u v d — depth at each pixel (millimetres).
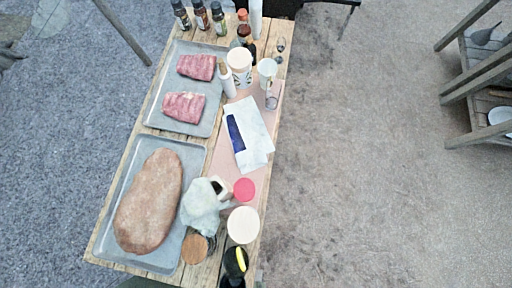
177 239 685
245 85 839
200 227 563
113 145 1759
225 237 685
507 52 1315
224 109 812
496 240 1452
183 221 617
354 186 1596
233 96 836
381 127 1743
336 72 1928
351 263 1432
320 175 1630
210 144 789
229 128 783
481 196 1547
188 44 934
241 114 807
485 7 1530
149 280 844
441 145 1679
